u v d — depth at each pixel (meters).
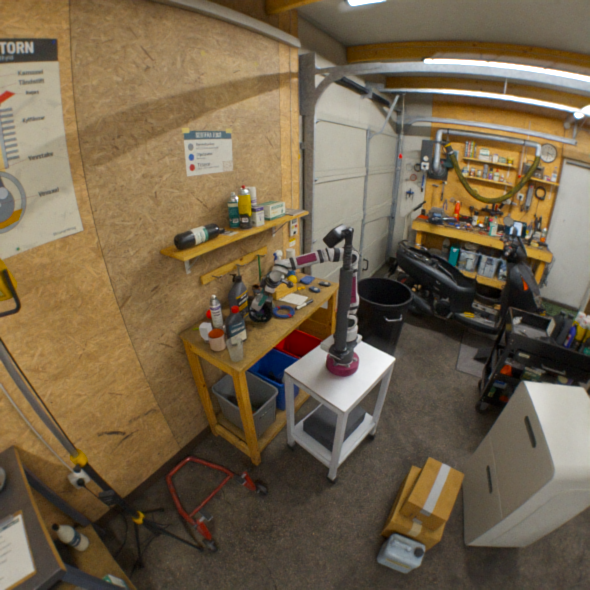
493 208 3.260
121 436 1.209
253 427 1.456
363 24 1.507
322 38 1.697
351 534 1.233
